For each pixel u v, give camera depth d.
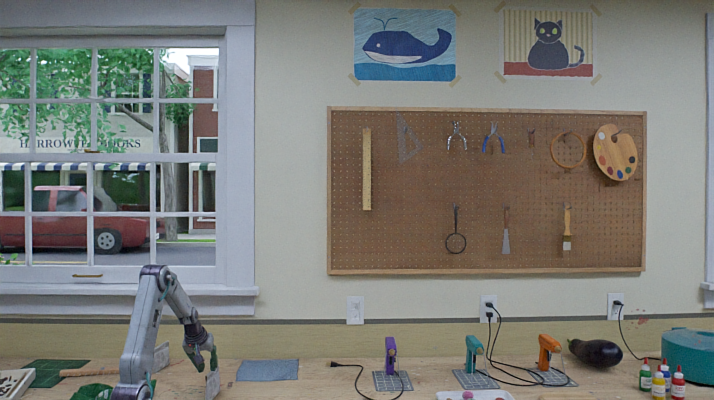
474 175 2.082
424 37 2.088
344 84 2.079
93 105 2.127
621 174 2.069
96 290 1.988
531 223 2.096
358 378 1.844
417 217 2.075
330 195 2.055
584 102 2.123
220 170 2.113
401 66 2.086
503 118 2.084
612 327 2.143
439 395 1.652
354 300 2.089
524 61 2.107
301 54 2.070
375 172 2.065
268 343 2.082
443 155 2.076
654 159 2.140
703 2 2.139
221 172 2.113
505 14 2.101
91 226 2.103
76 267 2.094
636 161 2.072
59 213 2.093
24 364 1.935
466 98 2.101
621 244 2.113
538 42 2.109
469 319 2.116
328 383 1.794
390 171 2.068
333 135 2.056
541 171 2.094
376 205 2.067
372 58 2.081
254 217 2.066
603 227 2.109
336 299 2.091
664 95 2.137
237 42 2.041
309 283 2.086
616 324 2.144
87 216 2.098
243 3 2.039
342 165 2.059
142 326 1.213
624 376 1.839
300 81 2.072
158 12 2.025
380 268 2.072
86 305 2.033
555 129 2.094
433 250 2.080
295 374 1.868
